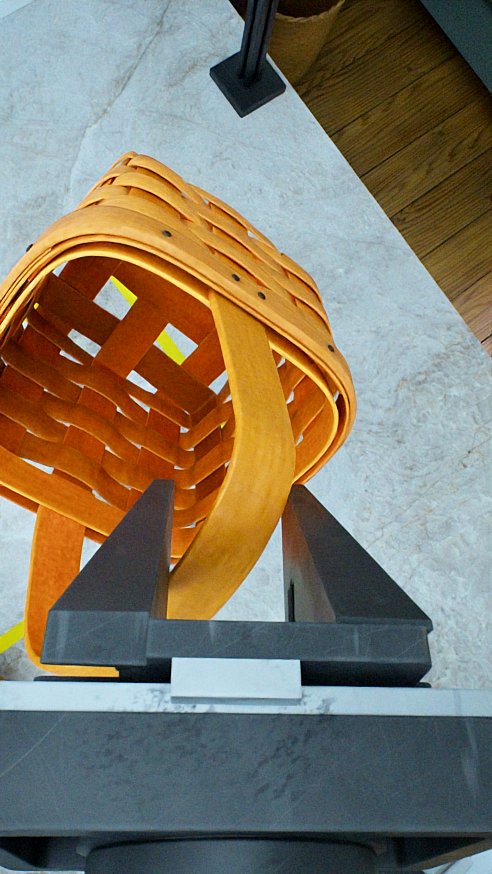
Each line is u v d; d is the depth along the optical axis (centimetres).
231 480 20.6
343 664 12.7
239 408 21.7
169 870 11.4
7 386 37.0
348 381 29.8
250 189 74.1
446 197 174.4
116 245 26.6
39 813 11.1
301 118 75.9
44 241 25.9
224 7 76.5
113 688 12.4
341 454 71.7
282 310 28.7
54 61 73.2
